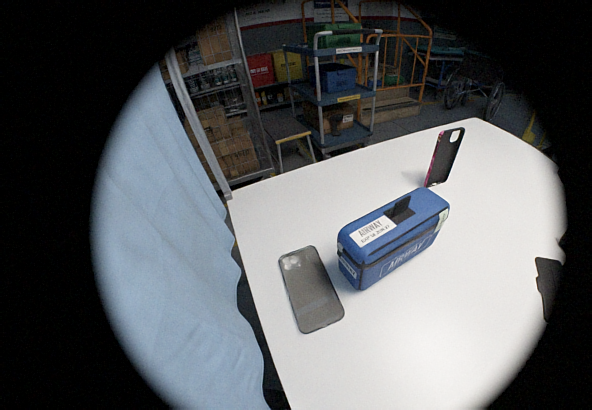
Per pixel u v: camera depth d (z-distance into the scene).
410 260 0.400
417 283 0.368
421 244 0.359
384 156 0.656
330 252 0.423
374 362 0.289
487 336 0.296
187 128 1.328
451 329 0.310
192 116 0.403
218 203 0.479
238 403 0.185
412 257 0.385
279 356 0.301
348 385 0.272
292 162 2.033
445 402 0.245
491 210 0.476
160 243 0.158
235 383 0.200
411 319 0.327
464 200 0.504
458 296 0.345
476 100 3.210
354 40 1.322
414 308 0.338
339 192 0.548
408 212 0.315
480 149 0.671
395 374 0.276
